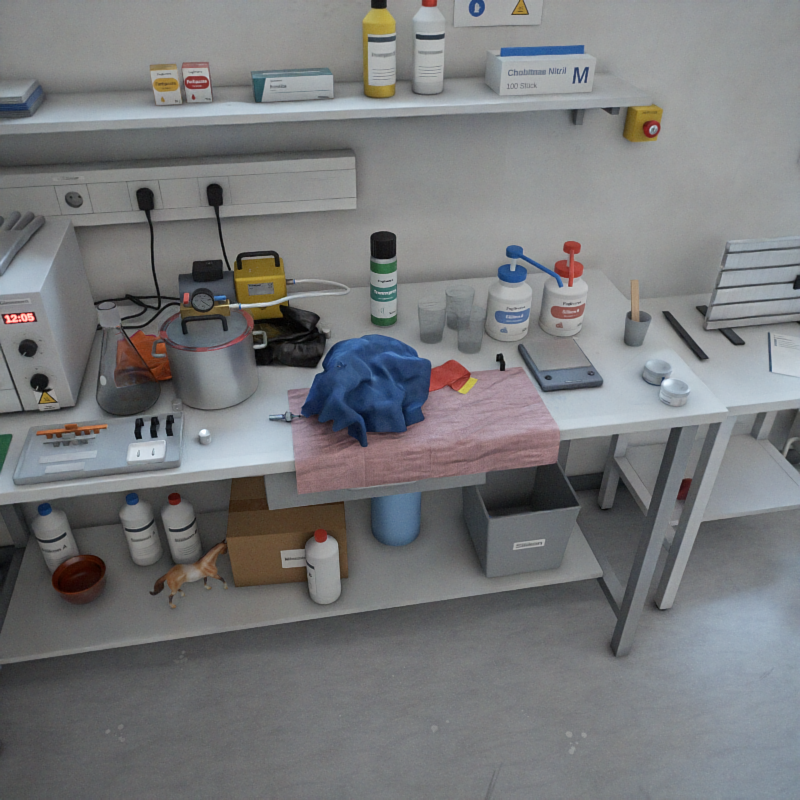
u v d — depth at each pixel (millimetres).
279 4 1628
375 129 1822
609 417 1557
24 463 1422
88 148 1728
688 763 1879
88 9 1569
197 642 2161
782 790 1825
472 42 1746
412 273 2070
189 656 2123
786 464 2436
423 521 2312
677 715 1985
